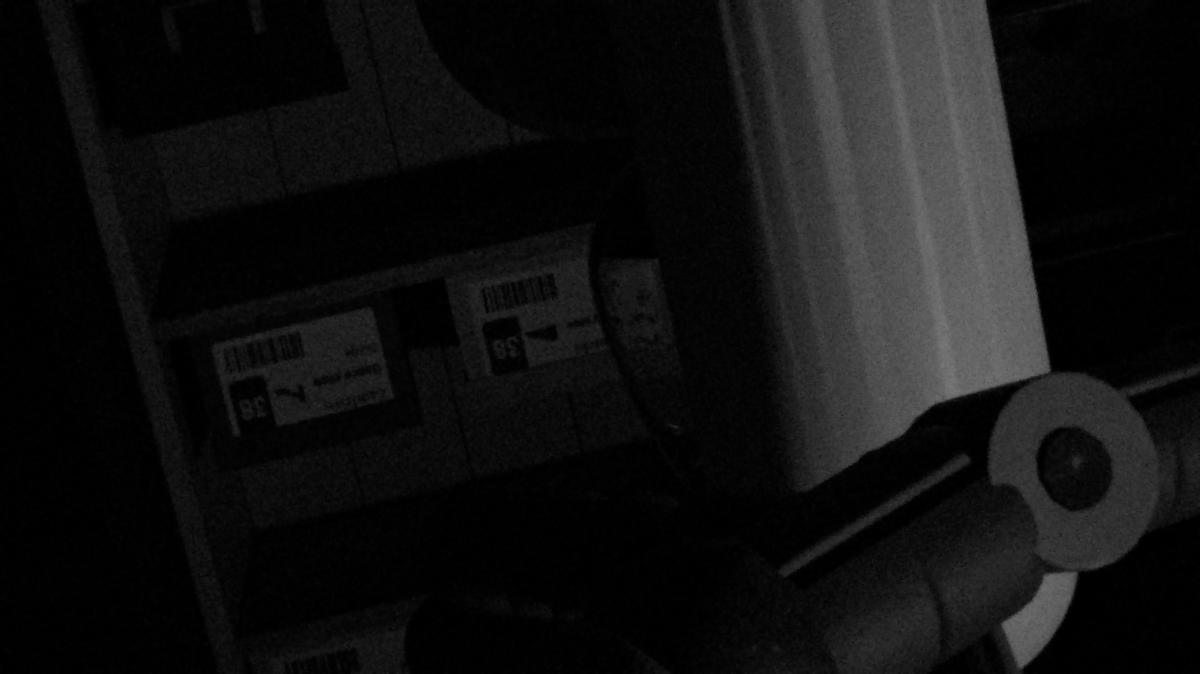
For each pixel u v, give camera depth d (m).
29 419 6.934
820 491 0.188
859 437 0.370
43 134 2.155
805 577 0.179
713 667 0.171
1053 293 2.142
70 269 2.184
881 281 0.364
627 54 0.378
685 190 0.374
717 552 0.179
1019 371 0.379
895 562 0.181
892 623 0.180
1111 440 0.191
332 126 2.178
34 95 2.147
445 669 0.240
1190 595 2.338
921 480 0.185
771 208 0.364
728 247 0.370
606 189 2.068
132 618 6.577
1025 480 0.187
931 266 0.366
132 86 1.827
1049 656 2.009
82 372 2.216
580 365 1.926
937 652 0.184
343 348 1.904
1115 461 0.191
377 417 1.917
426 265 1.877
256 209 2.185
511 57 0.424
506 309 1.914
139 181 2.005
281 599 2.011
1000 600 0.186
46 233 2.182
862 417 0.369
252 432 1.906
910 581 0.181
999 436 0.187
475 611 0.232
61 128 2.161
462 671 0.239
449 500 0.233
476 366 1.923
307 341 1.898
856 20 0.355
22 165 2.171
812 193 0.361
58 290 2.198
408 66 2.175
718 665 0.172
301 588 2.032
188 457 1.903
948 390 0.370
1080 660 2.229
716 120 0.364
